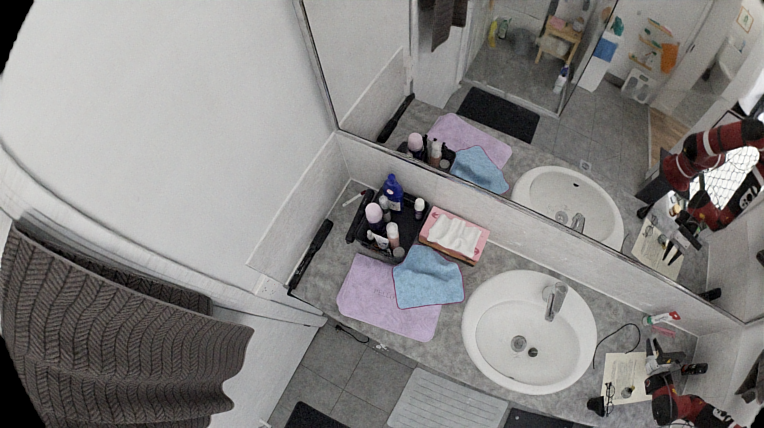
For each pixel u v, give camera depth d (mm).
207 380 669
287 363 1450
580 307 988
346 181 1230
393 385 1588
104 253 357
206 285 652
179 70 398
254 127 640
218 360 681
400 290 1048
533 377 979
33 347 155
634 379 859
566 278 1051
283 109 706
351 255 1122
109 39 252
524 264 1083
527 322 1093
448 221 1060
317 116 859
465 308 1025
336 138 1003
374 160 1023
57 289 227
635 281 829
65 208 264
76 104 245
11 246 140
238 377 989
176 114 433
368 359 1655
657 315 867
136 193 410
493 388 910
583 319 969
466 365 950
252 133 642
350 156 1084
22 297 156
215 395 704
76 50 207
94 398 285
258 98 610
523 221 891
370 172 1120
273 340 1184
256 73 569
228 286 742
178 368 512
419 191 1062
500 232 1029
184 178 507
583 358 910
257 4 475
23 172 174
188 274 580
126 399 374
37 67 149
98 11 209
